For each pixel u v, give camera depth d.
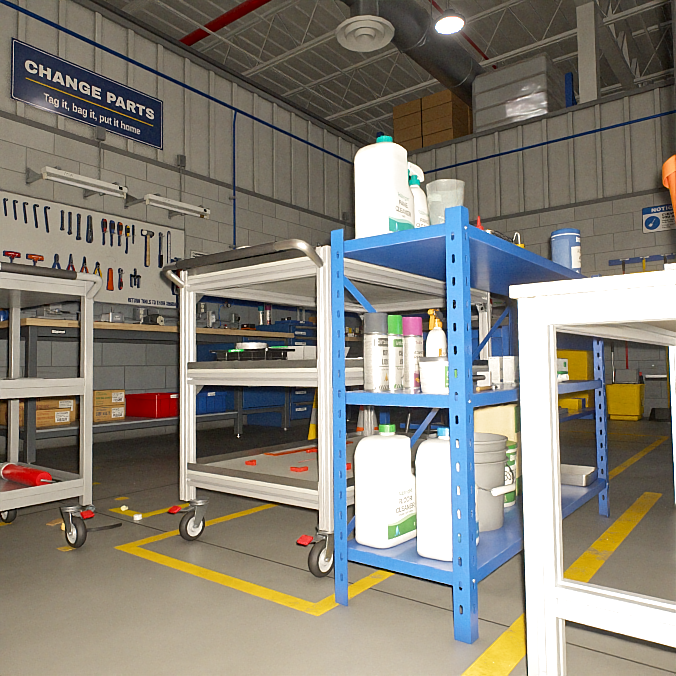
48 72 4.357
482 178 7.343
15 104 4.182
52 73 4.381
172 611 1.366
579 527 2.024
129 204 4.775
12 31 4.186
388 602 1.402
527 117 7.350
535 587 0.934
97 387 4.567
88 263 4.530
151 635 1.244
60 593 1.484
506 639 1.205
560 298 0.924
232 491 1.783
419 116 8.337
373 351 1.438
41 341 4.233
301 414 5.574
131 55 4.939
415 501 1.467
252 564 1.685
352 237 7.436
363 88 10.700
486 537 1.460
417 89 9.119
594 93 6.887
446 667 1.098
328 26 8.803
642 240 6.157
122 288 4.758
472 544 1.210
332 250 1.446
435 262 1.582
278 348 1.815
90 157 4.598
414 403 1.292
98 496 2.610
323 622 1.297
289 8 8.190
